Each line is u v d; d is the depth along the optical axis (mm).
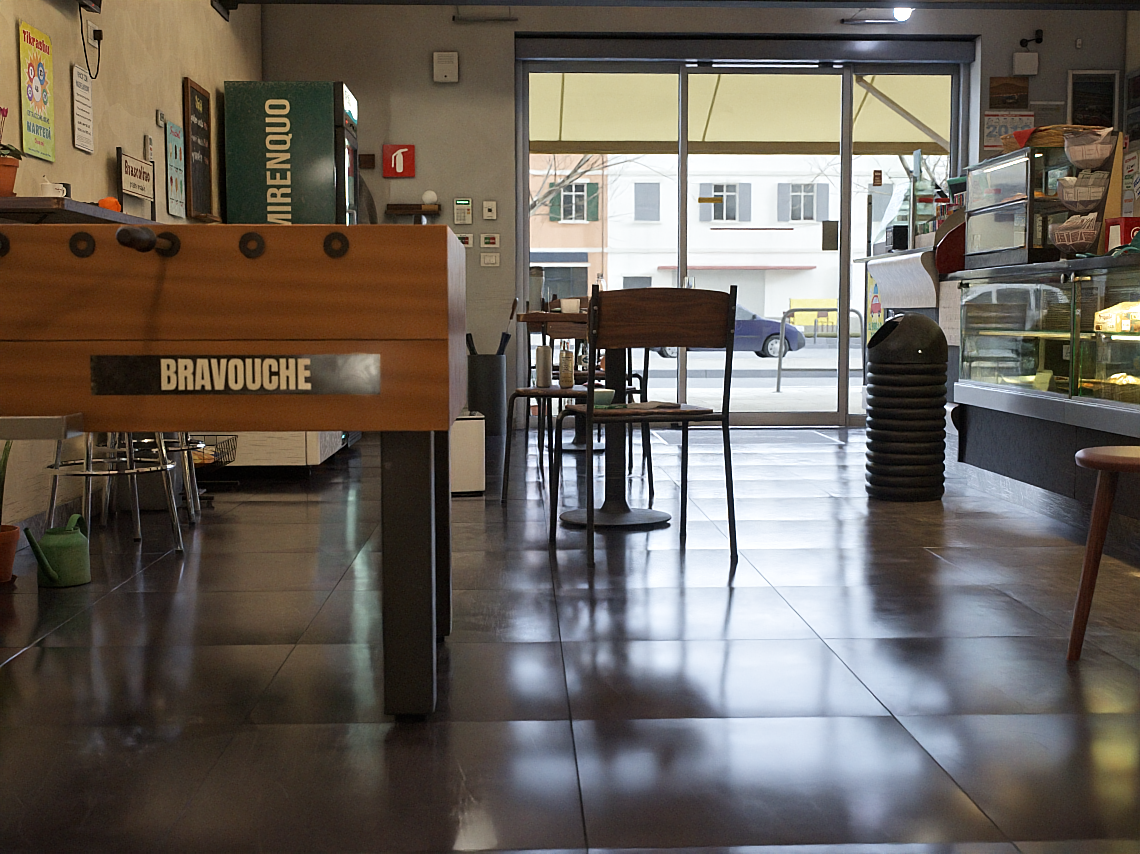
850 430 8722
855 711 2529
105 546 4355
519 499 5463
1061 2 7303
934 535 4551
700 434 8453
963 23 8574
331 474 6334
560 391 5245
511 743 2342
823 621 3273
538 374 5390
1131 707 2551
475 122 8504
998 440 5404
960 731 2405
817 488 5796
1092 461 2821
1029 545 4350
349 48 8439
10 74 4247
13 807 2038
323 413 2355
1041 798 2071
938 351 5344
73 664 2877
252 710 2539
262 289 2335
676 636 3121
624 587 3687
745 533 4600
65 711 2535
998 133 8633
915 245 6561
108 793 2098
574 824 1968
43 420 2244
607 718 2487
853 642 3061
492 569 3952
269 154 7119
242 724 2456
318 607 3437
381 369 2353
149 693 2655
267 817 1996
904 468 5359
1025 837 1916
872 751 2296
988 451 5520
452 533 4608
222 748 2317
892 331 5603
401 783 2141
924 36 8638
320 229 2330
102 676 2781
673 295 3978
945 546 4333
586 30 8486
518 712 2525
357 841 1905
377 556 4170
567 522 4851
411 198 8526
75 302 2324
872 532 4616
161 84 6046
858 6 7368
